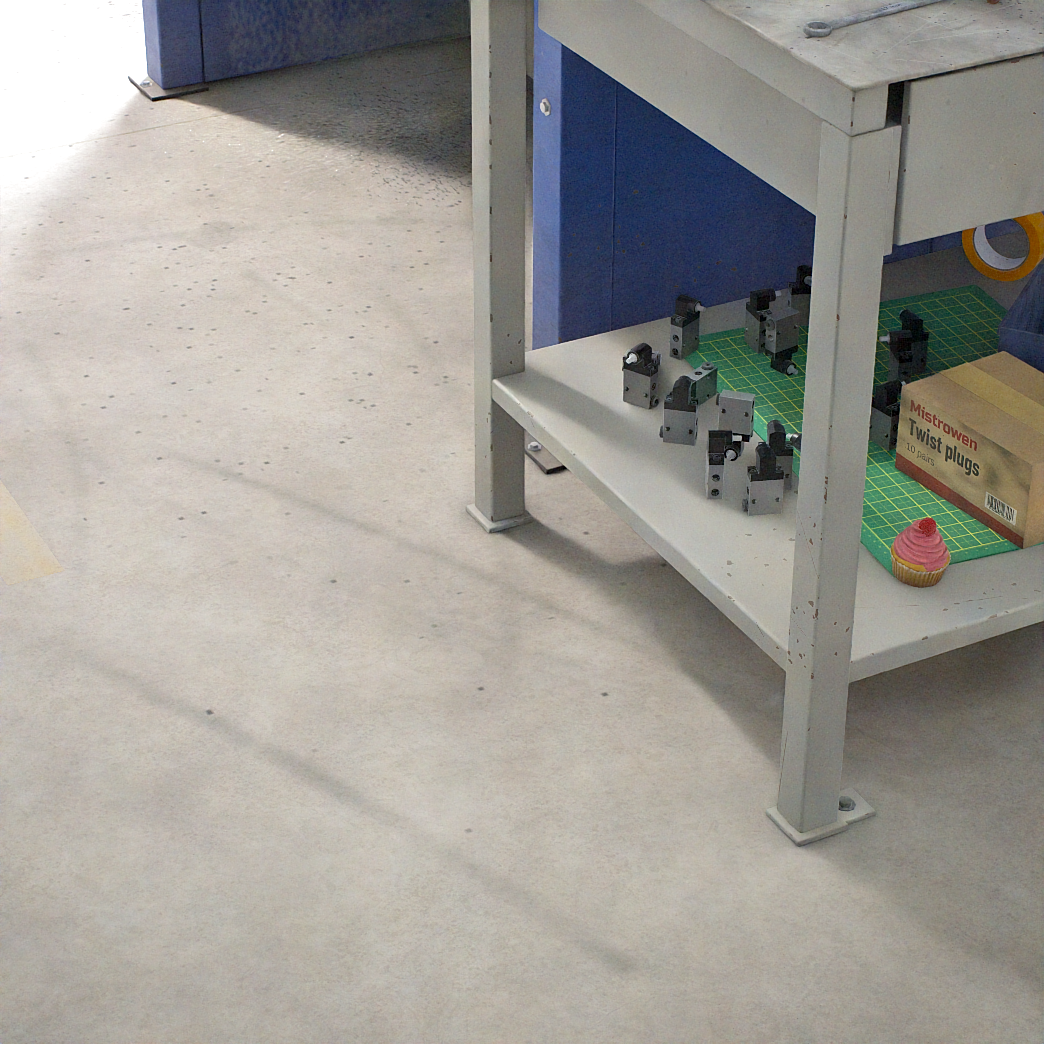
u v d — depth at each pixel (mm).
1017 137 2545
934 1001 2659
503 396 3300
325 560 3366
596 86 3320
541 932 2749
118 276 4061
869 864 2846
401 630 3230
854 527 2693
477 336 3321
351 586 3314
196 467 3565
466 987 2676
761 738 3041
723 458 3041
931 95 2469
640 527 3046
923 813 2922
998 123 2525
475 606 3276
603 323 3502
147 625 3238
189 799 2941
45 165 4419
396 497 3499
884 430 3154
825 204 2519
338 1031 2620
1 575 3333
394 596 3295
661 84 2832
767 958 2715
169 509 3472
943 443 3035
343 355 3841
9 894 2799
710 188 3495
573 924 2760
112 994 2665
